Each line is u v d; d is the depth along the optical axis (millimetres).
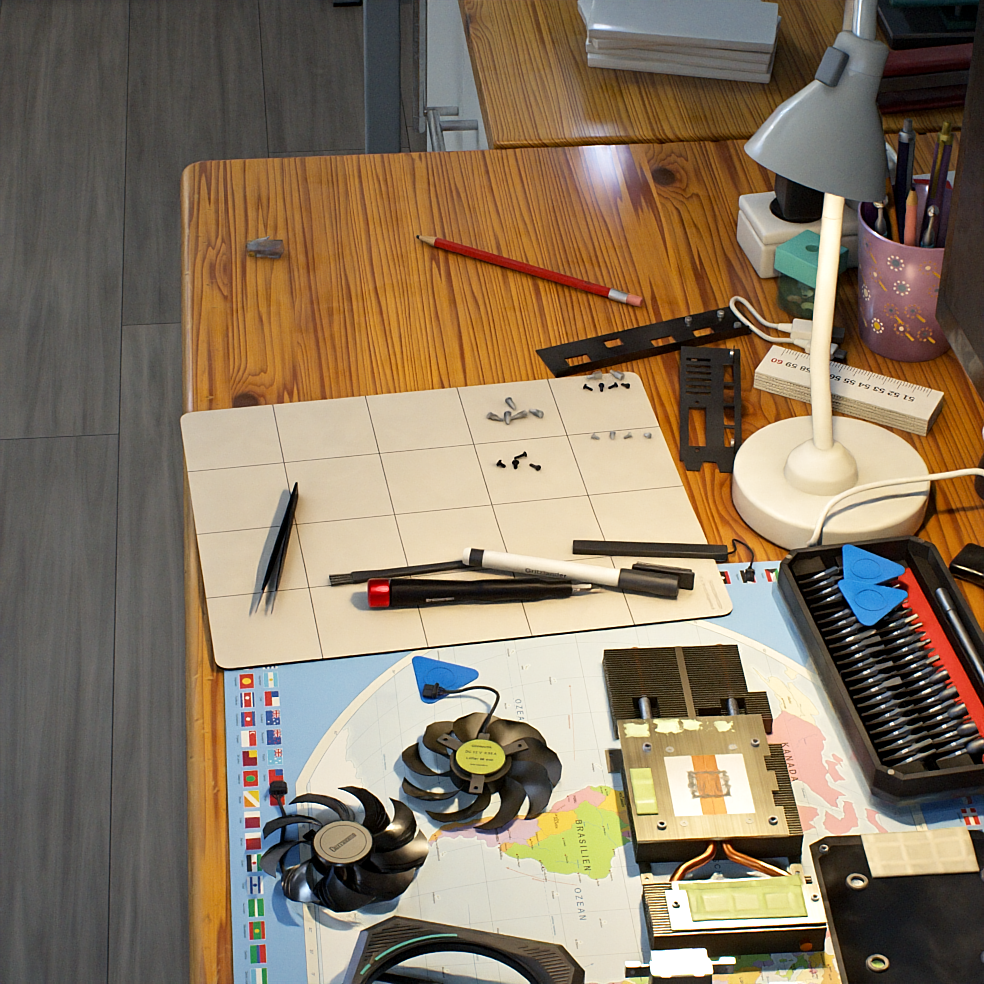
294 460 1538
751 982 1209
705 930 1212
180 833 2307
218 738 1342
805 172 1148
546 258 1732
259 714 1355
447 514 1498
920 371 1630
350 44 3556
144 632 2532
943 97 1959
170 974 2171
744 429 1575
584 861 1272
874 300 1617
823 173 1147
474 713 1349
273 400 1592
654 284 1708
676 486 1523
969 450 1561
